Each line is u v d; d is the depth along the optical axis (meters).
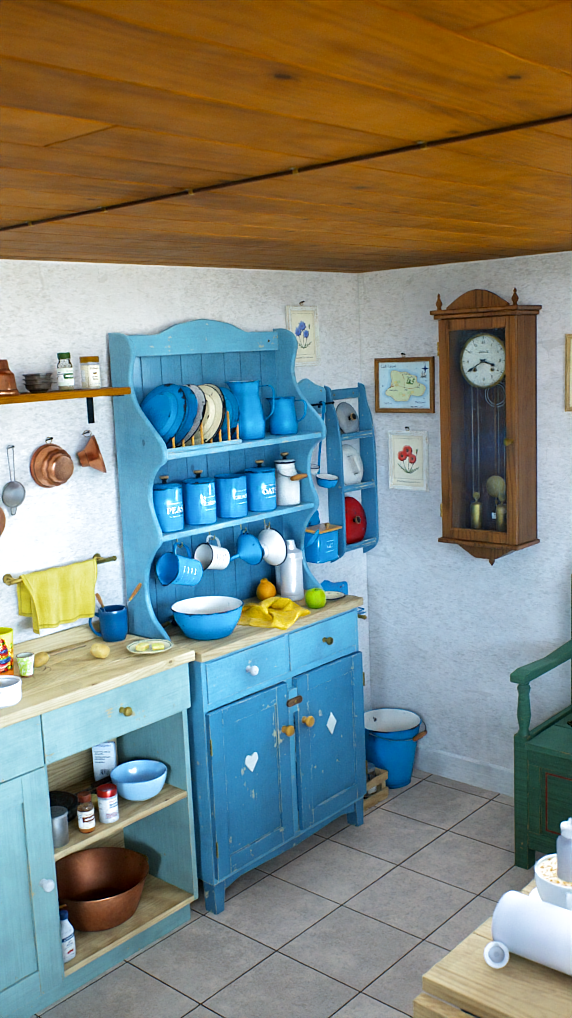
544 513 3.536
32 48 0.896
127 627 3.034
